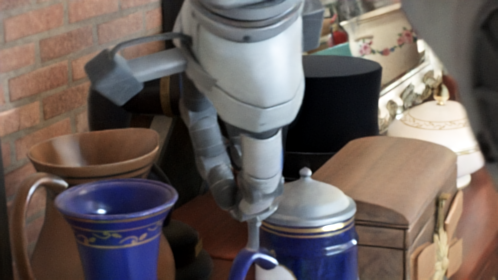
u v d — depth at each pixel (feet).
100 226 3.117
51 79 5.133
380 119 7.028
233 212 2.094
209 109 2.036
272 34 1.673
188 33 1.767
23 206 3.673
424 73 8.238
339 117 4.982
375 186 4.034
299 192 3.515
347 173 4.203
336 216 3.465
